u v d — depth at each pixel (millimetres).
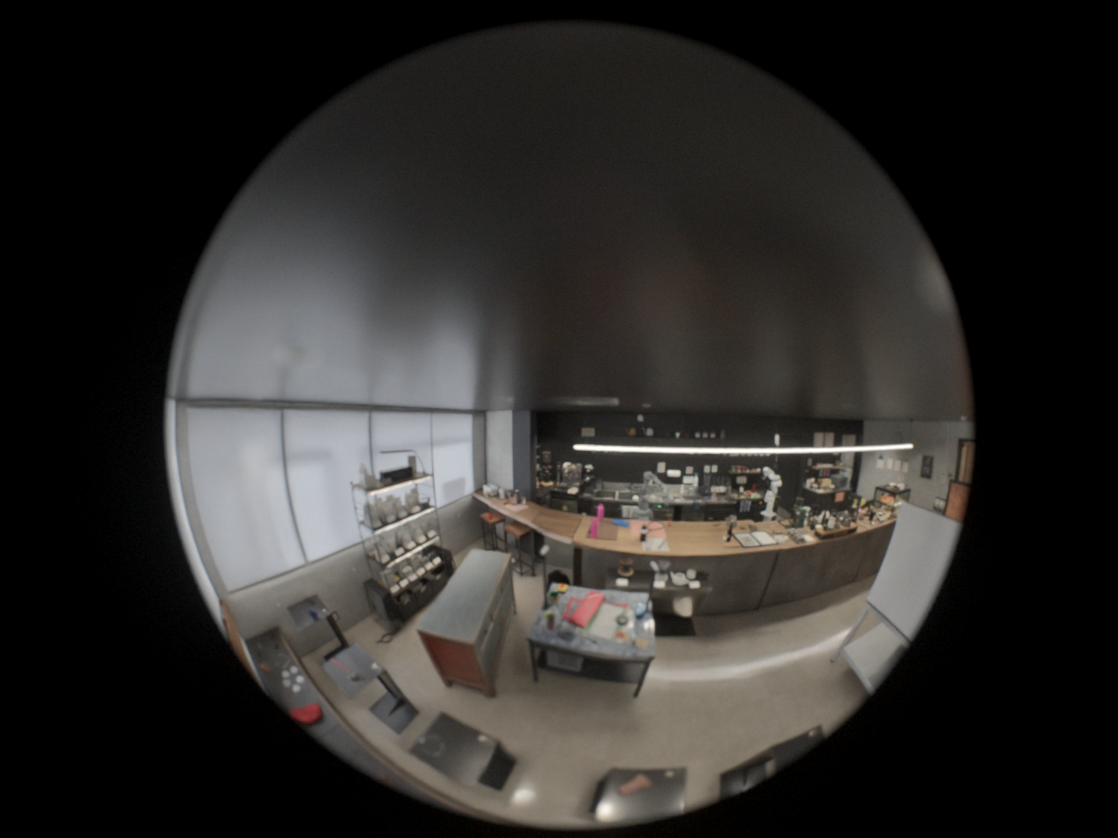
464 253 136
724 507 3313
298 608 668
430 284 170
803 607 1360
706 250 123
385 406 2072
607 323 280
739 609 1714
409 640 1352
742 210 78
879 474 2145
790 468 3740
